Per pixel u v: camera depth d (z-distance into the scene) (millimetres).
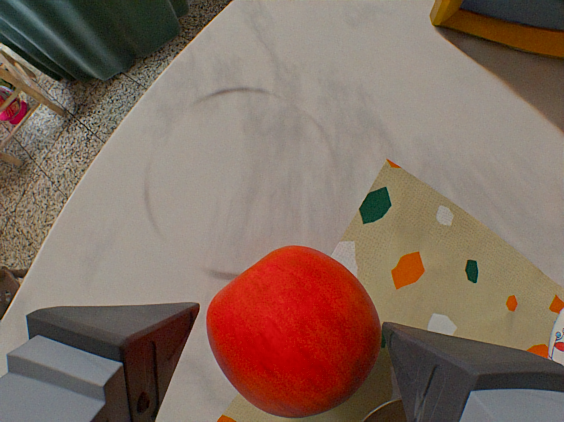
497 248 147
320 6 178
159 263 156
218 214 159
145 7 968
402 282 147
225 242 156
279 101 168
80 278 157
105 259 158
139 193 163
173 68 176
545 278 141
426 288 146
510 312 140
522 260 144
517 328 138
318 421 138
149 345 64
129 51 1160
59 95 1264
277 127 165
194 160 165
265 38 176
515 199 151
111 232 161
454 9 154
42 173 1198
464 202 153
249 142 165
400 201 154
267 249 155
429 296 145
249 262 154
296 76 170
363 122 163
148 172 165
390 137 161
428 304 145
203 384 145
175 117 170
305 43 174
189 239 158
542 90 162
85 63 1047
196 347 148
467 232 149
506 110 160
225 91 170
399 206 154
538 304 139
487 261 146
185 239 158
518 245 147
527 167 154
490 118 160
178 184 163
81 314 60
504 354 57
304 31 175
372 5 177
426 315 144
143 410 55
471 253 147
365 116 164
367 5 177
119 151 168
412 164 158
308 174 160
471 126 160
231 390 144
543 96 161
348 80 168
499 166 155
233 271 154
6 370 149
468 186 154
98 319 60
